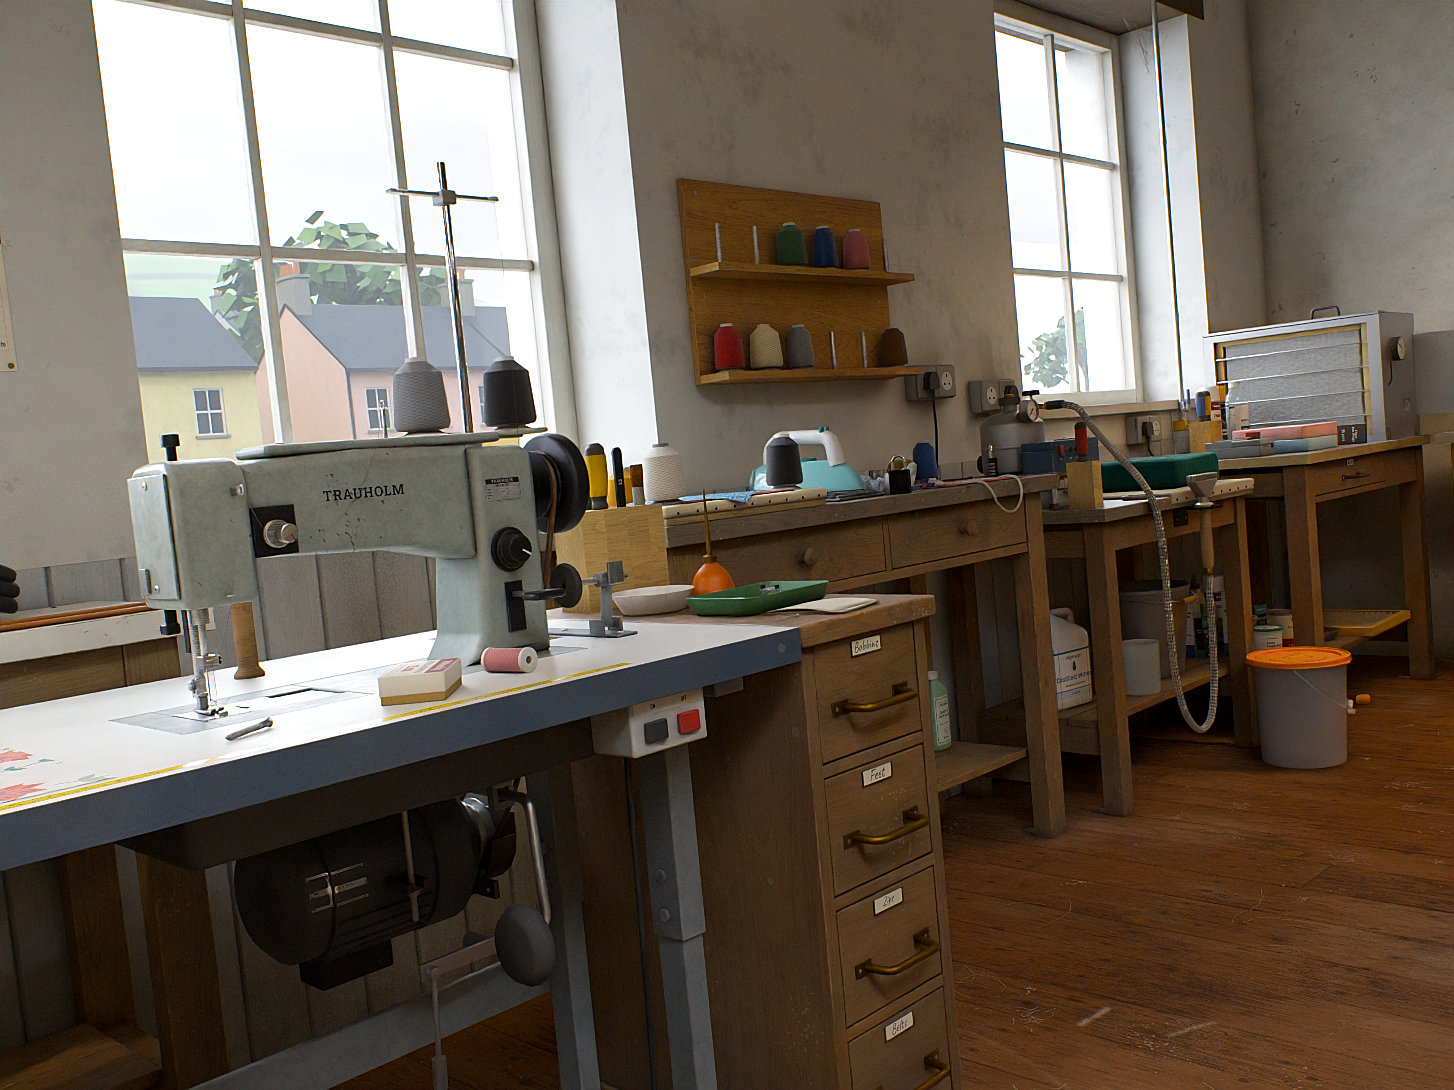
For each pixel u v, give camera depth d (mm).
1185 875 2832
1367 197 4918
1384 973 2258
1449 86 4686
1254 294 5141
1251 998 2206
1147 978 2324
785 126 3189
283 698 1380
